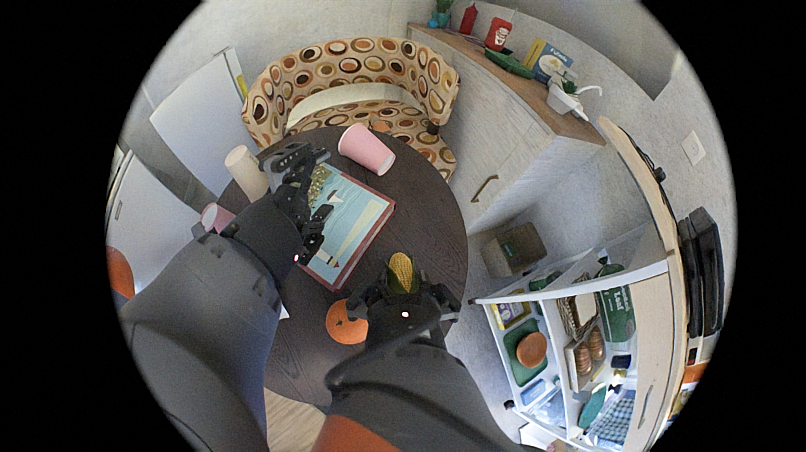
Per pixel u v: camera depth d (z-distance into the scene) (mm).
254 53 444
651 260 141
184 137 252
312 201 312
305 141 415
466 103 593
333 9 450
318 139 424
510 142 475
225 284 62
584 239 612
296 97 532
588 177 531
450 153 663
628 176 360
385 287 218
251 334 67
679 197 169
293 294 277
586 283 274
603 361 312
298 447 183
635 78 199
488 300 677
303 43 577
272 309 93
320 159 188
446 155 649
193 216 458
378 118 664
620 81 233
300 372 223
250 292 77
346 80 639
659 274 118
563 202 686
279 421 212
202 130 325
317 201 314
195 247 56
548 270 786
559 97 294
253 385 51
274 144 397
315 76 537
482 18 590
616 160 390
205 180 470
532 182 545
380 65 611
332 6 428
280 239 119
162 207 235
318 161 185
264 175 304
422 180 421
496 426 53
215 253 64
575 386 284
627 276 181
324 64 513
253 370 58
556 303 407
